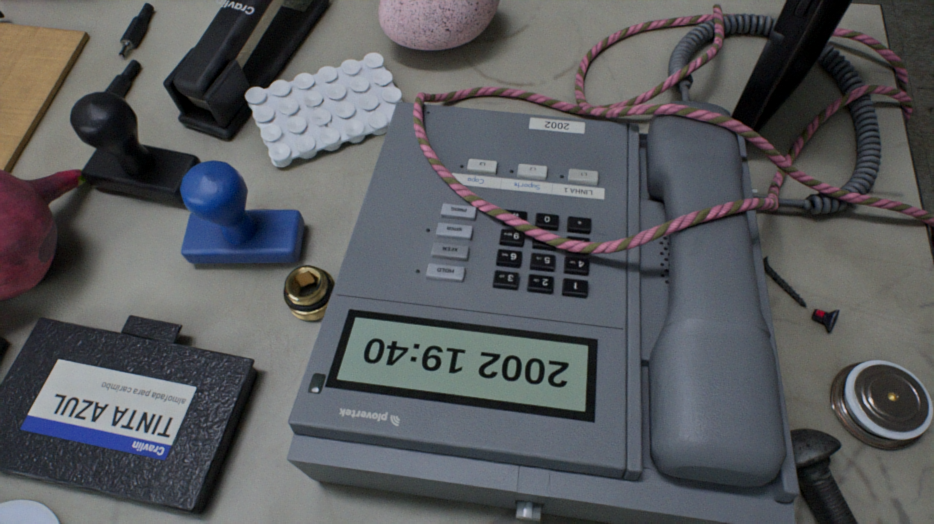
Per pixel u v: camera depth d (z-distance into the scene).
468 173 0.333
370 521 0.288
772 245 0.350
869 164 0.359
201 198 0.298
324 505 0.292
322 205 0.368
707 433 0.227
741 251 0.266
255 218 0.346
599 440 0.247
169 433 0.293
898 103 0.395
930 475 0.293
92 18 0.443
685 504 0.245
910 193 0.364
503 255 0.297
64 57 0.420
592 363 0.267
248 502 0.293
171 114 0.402
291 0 0.435
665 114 0.333
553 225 0.308
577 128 0.354
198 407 0.299
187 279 0.347
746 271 0.260
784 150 0.380
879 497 0.289
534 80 0.410
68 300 0.343
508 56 0.420
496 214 0.307
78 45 0.425
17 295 0.329
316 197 0.371
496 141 0.348
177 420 0.296
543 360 0.267
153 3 0.449
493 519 0.287
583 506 0.255
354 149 0.386
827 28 0.376
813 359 0.320
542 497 0.251
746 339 0.246
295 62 0.421
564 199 0.323
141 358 0.311
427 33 0.389
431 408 0.255
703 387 0.236
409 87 0.409
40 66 0.416
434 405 0.255
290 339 0.330
